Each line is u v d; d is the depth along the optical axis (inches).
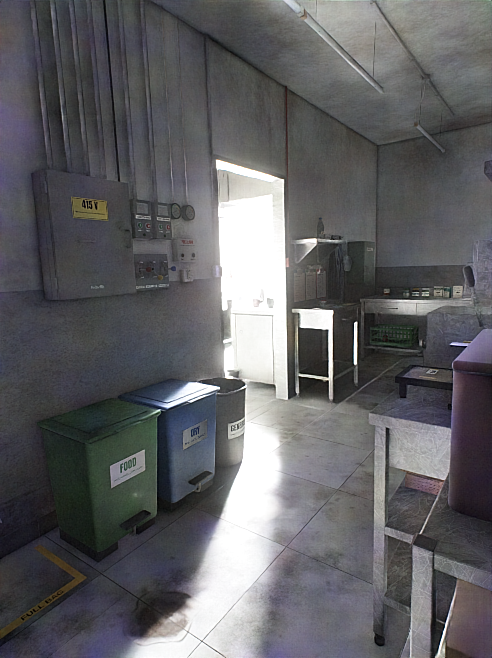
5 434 76.91
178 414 87.15
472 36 118.37
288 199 151.45
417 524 54.76
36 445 81.77
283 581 69.65
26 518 81.17
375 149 222.39
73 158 84.27
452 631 31.96
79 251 80.75
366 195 216.26
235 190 225.04
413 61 129.52
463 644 30.89
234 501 93.47
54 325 83.13
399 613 62.81
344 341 204.92
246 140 130.34
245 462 111.69
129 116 92.62
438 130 202.51
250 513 88.79
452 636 31.55
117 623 62.68
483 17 109.39
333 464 109.04
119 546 79.80
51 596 68.31
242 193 222.66
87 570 73.83
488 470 26.66
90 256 82.73
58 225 77.02
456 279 211.32
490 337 34.24
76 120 84.32
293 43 118.09
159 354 106.32
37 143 78.34
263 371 178.55
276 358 161.97
